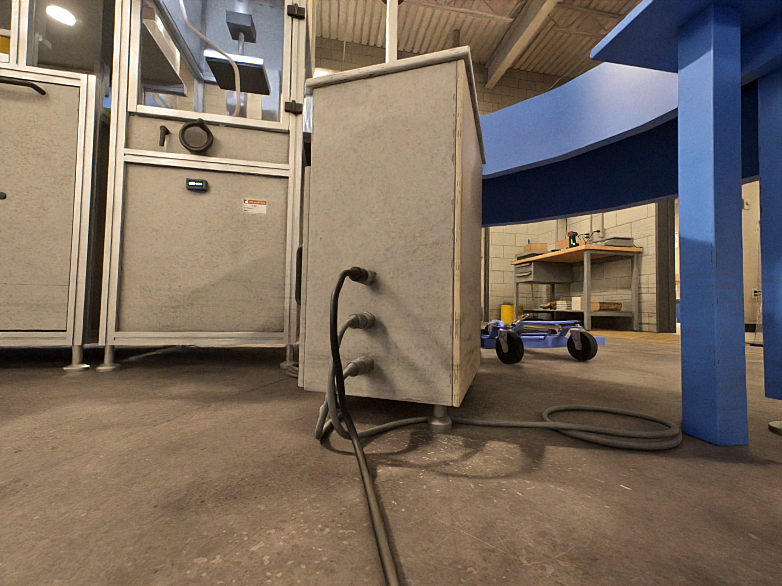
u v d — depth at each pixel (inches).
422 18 255.05
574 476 18.01
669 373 48.89
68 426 23.86
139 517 13.95
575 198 55.35
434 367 23.54
